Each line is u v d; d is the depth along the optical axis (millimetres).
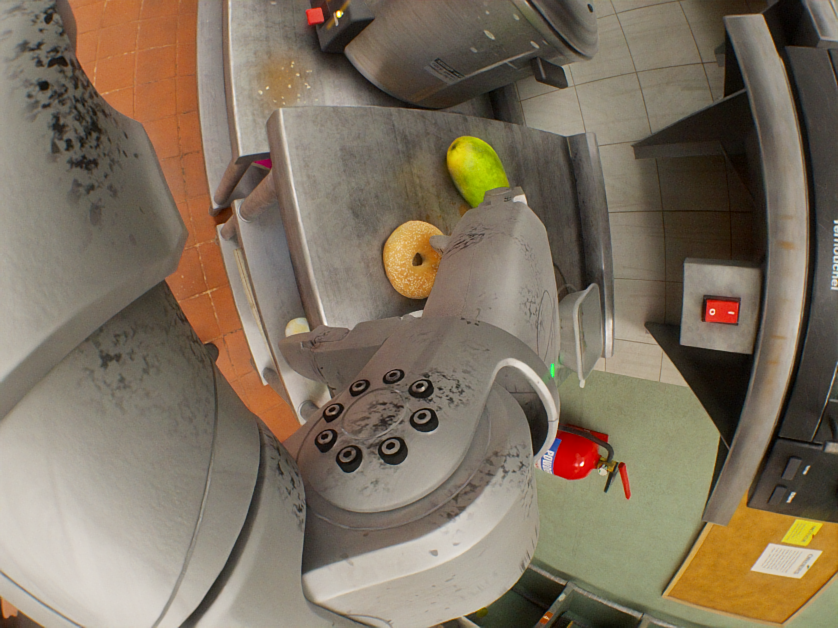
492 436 58
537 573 1287
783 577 351
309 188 286
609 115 556
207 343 949
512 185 489
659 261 596
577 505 980
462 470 53
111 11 435
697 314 254
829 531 258
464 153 345
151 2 531
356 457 53
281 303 625
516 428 60
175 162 800
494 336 81
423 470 51
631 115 521
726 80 236
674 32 359
